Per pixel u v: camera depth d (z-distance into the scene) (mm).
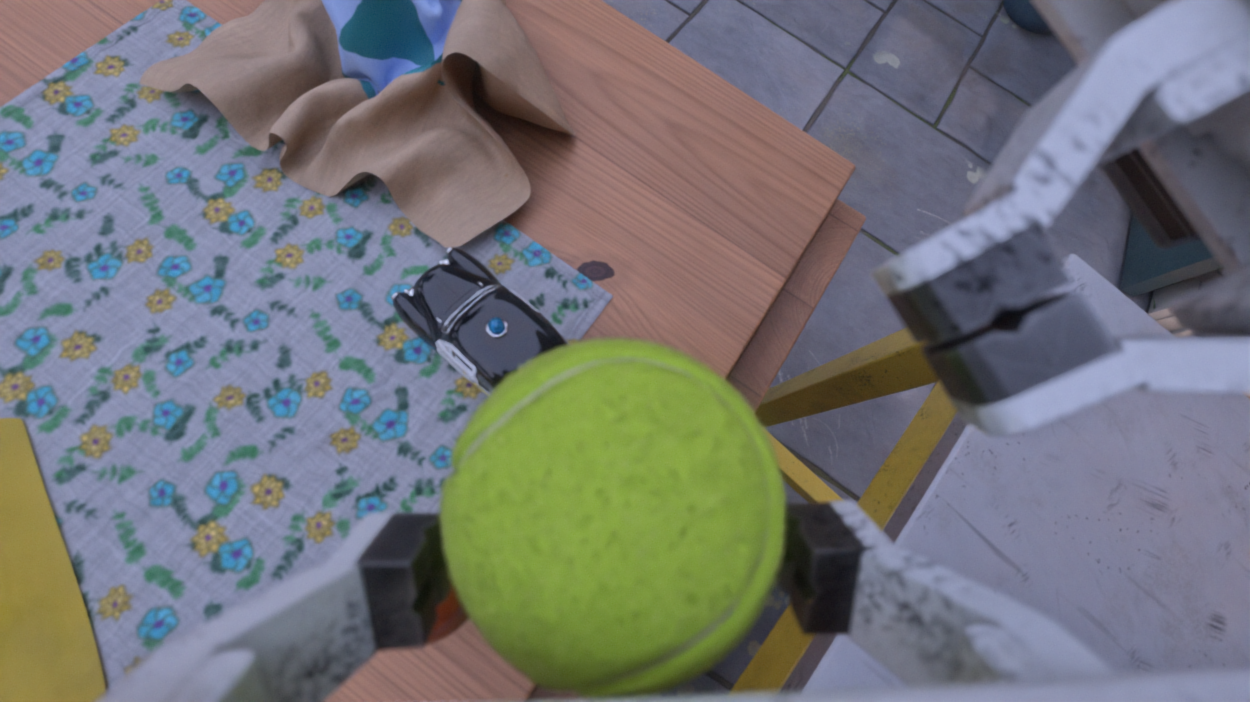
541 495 65
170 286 229
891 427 1066
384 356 234
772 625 919
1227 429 257
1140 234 1278
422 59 262
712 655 70
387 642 78
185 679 53
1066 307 62
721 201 287
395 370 233
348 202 253
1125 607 221
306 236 245
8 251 222
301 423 221
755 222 286
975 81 1410
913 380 398
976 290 65
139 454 208
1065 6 75
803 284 315
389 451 223
